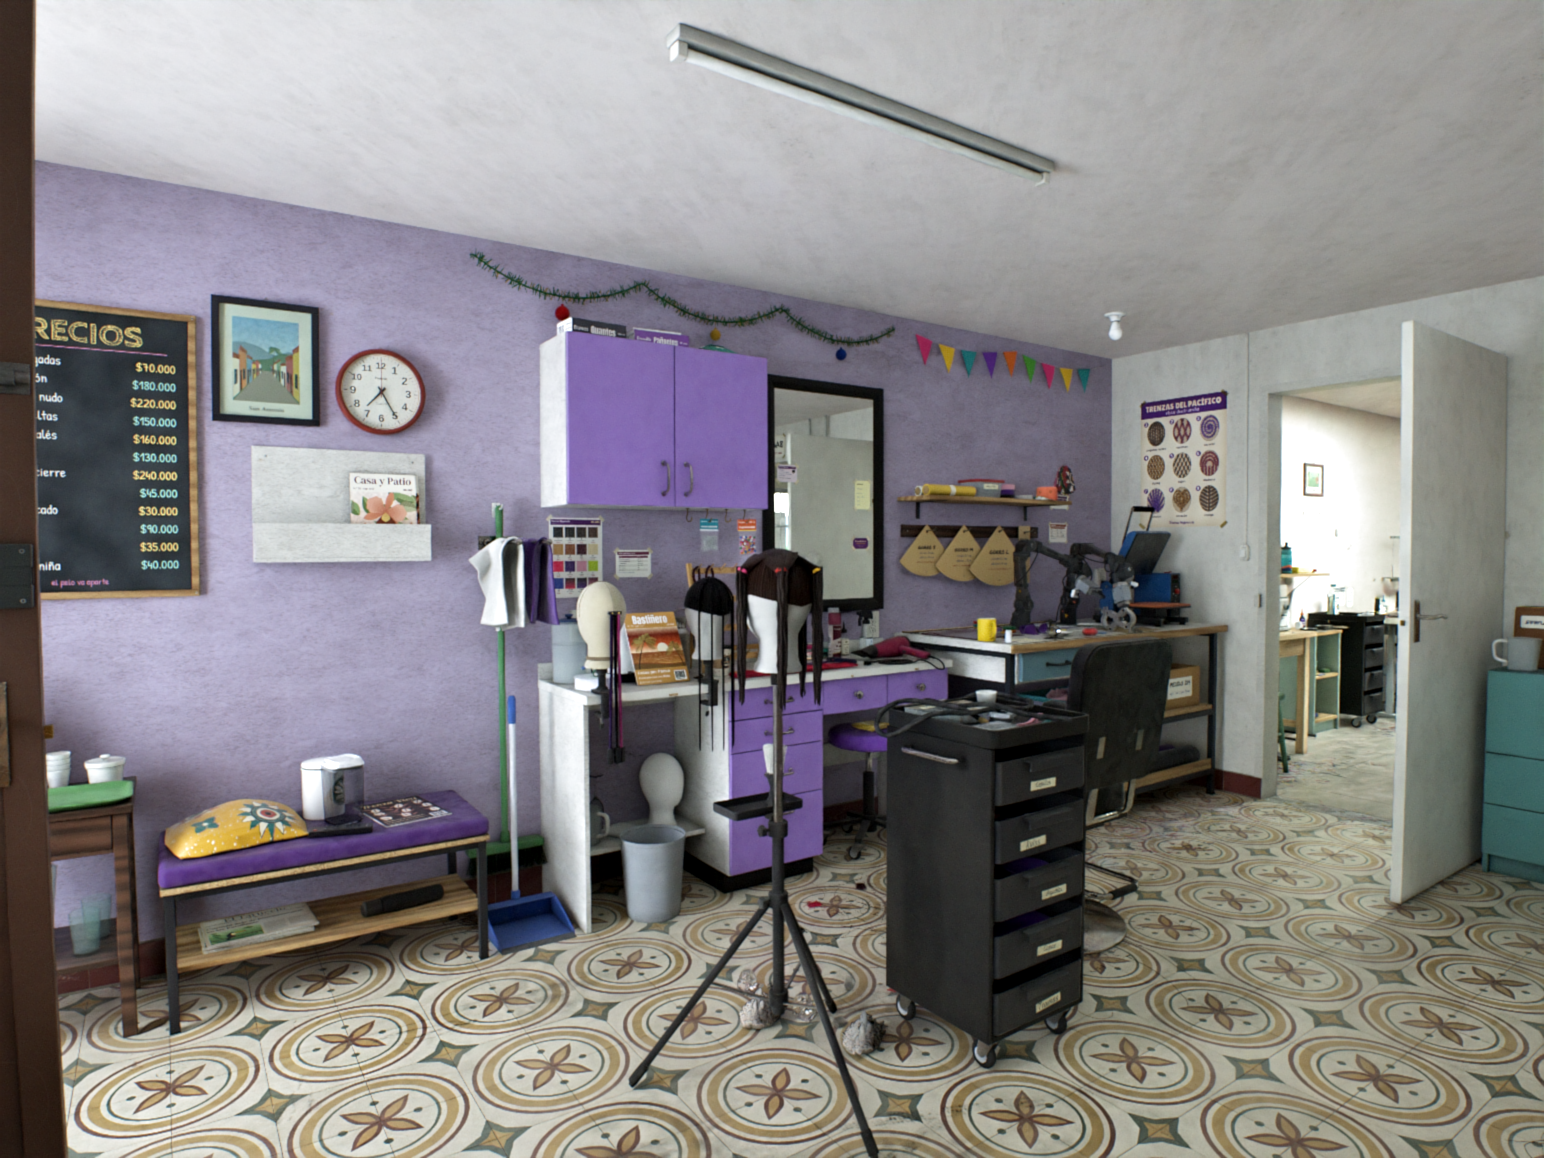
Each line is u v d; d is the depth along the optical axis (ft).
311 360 9.256
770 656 6.730
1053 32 6.138
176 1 5.664
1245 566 14.887
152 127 7.384
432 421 9.995
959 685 14.802
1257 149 7.929
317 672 9.394
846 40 6.255
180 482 8.634
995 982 7.796
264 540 8.838
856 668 11.683
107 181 8.243
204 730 8.819
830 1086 6.897
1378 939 9.348
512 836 9.993
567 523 10.916
